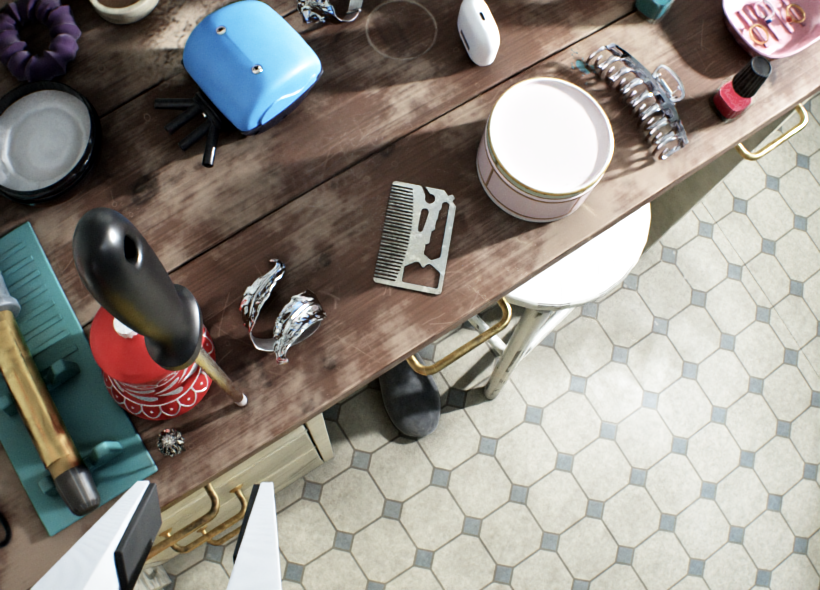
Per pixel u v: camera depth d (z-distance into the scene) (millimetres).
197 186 656
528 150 622
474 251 660
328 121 678
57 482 551
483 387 1496
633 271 1573
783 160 1664
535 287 1077
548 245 666
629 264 1095
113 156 657
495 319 1529
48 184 613
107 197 648
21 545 576
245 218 652
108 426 600
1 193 610
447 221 663
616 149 692
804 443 1514
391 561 1408
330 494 1429
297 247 650
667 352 1539
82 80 672
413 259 653
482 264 658
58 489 552
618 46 697
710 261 1592
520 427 1483
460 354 747
